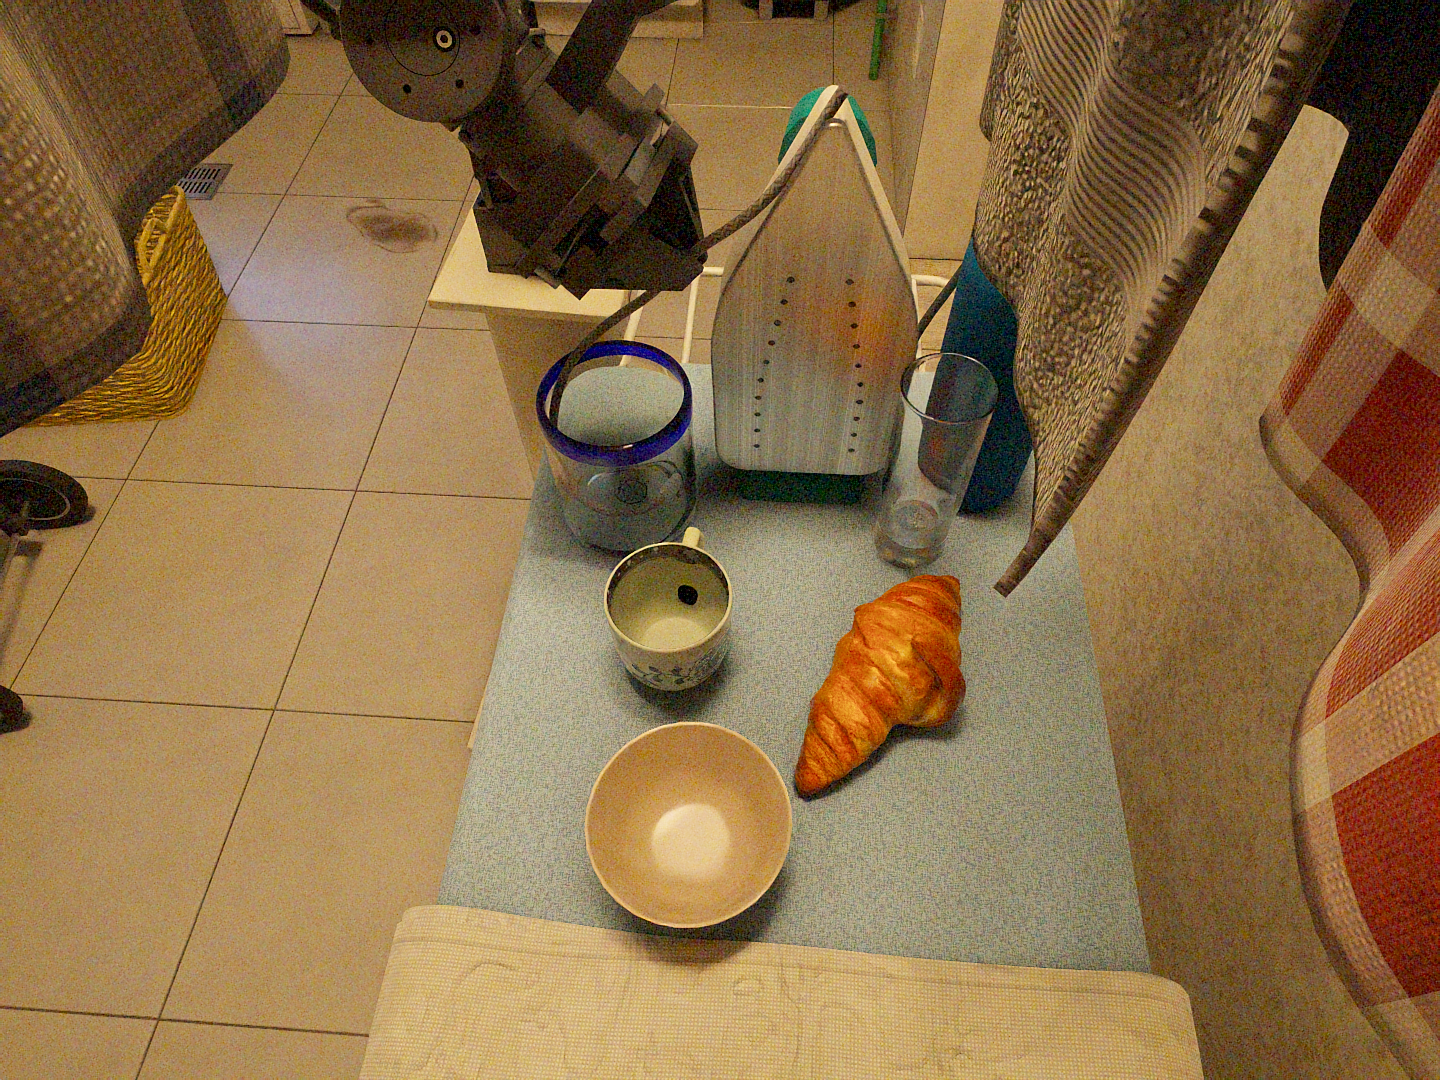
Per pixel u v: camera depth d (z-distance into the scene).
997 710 0.516
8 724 1.433
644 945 0.445
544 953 0.443
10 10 0.112
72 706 1.482
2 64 0.101
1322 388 0.144
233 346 1.951
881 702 0.476
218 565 1.635
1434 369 0.126
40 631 1.563
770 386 0.513
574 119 0.399
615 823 0.456
